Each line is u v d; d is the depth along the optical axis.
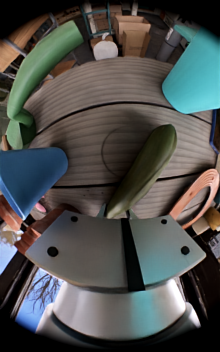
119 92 0.067
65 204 0.145
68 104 0.075
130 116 0.083
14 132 0.068
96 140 0.099
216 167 0.080
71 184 0.129
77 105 0.077
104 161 0.110
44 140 0.099
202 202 0.134
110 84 0.061
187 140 0.082
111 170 0.114
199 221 0.145
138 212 0.144
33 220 0.366
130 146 0.100
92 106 0.081
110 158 0.108
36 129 0.089
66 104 0.075
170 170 0.107
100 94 0.070
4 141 0.072
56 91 0.060
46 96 0.061
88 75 0.051
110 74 0.051
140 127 0.088
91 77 0.053
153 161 0.067
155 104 0.072
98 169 0.115
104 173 0.117
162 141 0.058
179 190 0.119
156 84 0.050
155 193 0.124
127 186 0.087
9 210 0.084
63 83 0.054
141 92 0.063
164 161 0.065
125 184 0.089
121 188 0.094
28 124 0.062
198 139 0.074
